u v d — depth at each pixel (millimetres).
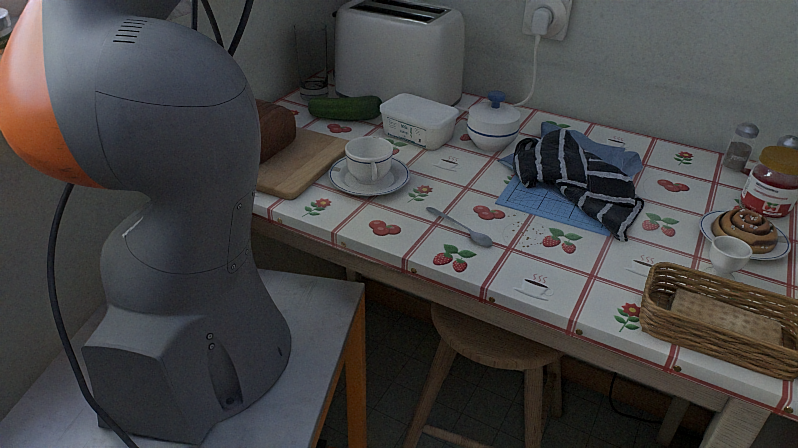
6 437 705
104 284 675
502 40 1241
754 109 1078
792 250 883
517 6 1191
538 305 774
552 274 825
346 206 947
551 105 1260
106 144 537
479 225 914
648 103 1162
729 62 1059
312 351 824
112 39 535
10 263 866
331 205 948
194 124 547
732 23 1027
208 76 554
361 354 997
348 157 959
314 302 903
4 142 806
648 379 797
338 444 1444
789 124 1062
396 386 1589
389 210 941
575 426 1502
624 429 1498
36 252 897
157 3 627
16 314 899
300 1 1261
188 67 543
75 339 831
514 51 1240
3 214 835
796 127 1060
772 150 929
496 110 1073
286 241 1024
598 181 955
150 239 627
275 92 1279
